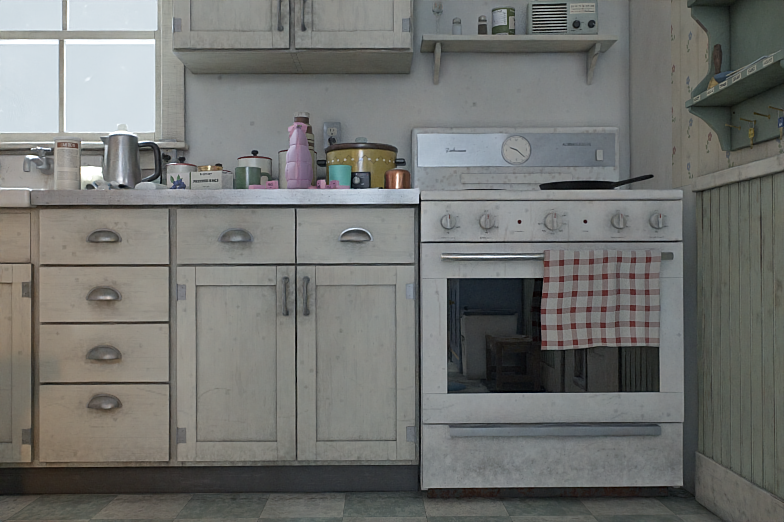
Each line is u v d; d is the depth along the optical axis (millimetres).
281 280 2289
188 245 2286
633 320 2171
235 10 2582
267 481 2373
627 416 2239
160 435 2280
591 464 2247
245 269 2288
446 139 2818
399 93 2901
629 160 2910
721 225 2115
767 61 1631
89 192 2254
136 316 2282
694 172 2314
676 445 2250
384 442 2288
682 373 2242
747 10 1956
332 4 2586
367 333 2298
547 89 2909
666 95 2539
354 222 2293
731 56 2045
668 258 2186
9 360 2284
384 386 2298
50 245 2281
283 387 2286
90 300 2281
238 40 2573
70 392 2277
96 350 2262
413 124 2901
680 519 2109
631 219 2248
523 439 2245
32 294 2288
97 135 2963
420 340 2291
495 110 2906
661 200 2252
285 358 2287
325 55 2641
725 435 2095
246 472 2373
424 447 2241
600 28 2913
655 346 2169
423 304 2234
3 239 2298
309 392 2287
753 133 1898
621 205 2248
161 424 2280
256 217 2289
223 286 2294
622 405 2239
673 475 2249
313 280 2290
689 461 2363
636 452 2249
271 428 2292
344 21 2586
